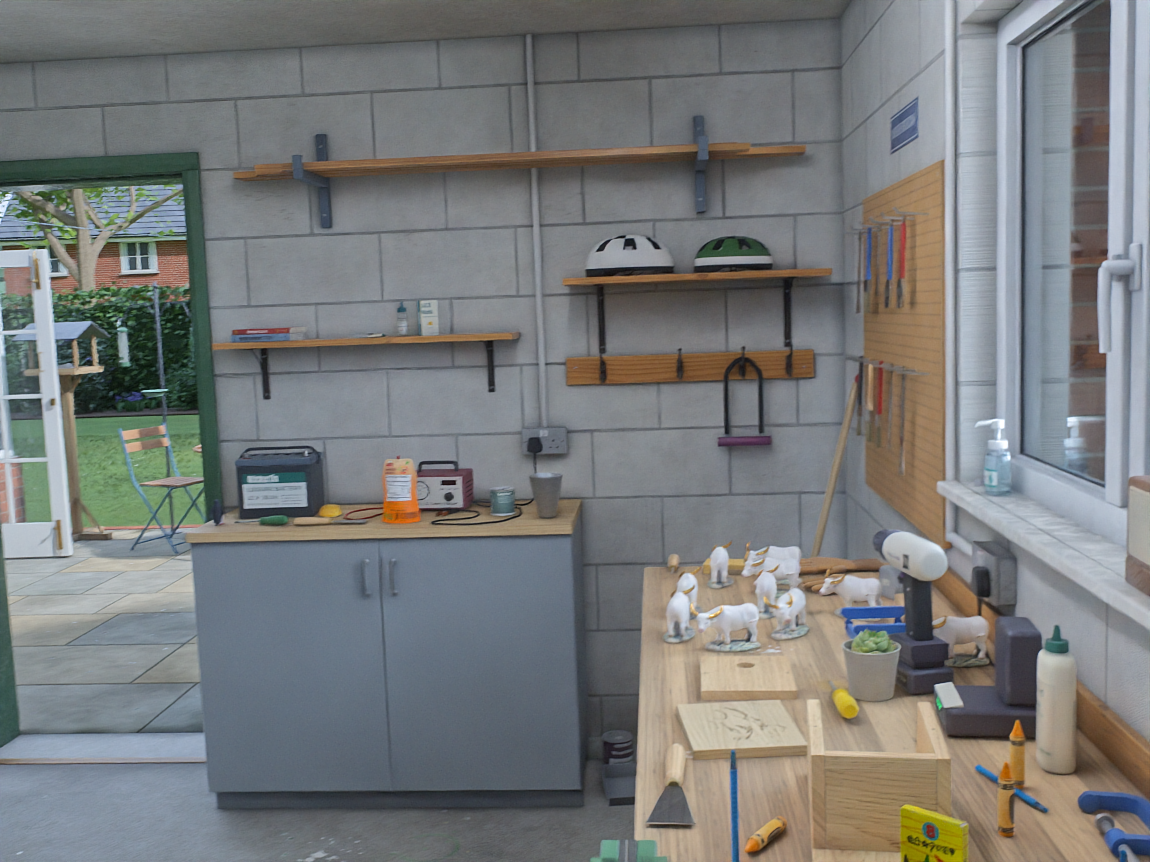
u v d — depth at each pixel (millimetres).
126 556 7816
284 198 3860
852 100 3502
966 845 1190
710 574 2739
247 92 3830
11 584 7082
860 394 3229
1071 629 1754
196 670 5192
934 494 2512
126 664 5323
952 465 2391
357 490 3951
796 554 2616
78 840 3517
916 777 1290
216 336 3927
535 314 3845
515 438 3894
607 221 3795
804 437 3828
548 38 3745
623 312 3824
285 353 3917
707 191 3763
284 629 3561
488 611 3511
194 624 5984
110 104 3865
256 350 3922
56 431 7745
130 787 3905
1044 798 1464
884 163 3051
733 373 3801
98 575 7246
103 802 3791
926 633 1877
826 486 3841
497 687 3535
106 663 5351
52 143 3893
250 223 3877
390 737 3576
